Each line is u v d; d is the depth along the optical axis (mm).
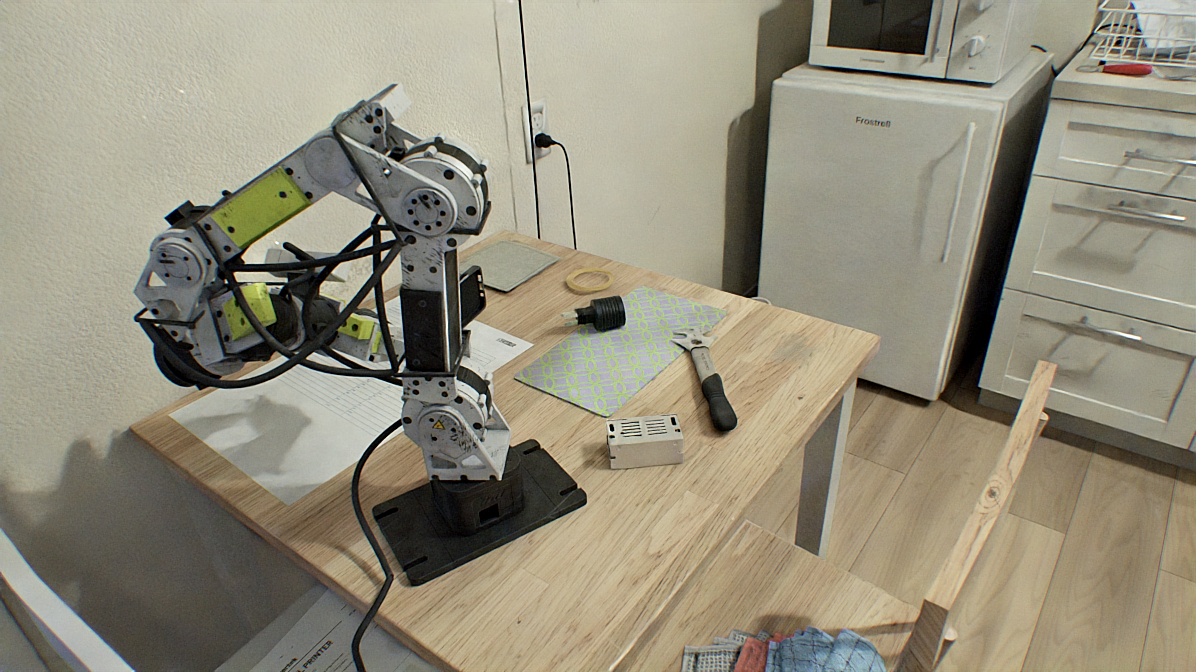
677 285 1293
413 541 819
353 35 1157
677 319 1193
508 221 1555
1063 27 2087
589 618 736
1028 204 1770
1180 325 1688
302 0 1078
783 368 1071
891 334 2098
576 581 775
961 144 1772
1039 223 1773
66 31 865
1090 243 1734
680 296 1261
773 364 1081
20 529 977
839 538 1773
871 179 1939
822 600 1078
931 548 1732
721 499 862
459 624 739
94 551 1063
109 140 933
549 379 1074
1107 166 1640
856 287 2099
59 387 967
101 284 973
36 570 1007
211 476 942
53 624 591
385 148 689
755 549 1164
